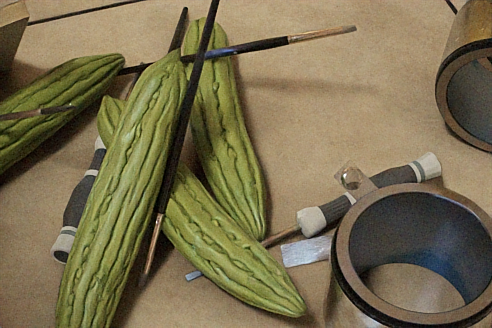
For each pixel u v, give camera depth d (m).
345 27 0.598
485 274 0.523
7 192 0.608
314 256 0.580
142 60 0.690
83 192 0.586
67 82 0.620
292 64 0.692
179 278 0.570
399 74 0.689
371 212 0.530
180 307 0.557
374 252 0.566
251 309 0.558
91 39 0.703
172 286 0.567
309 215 0.581
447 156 0.639
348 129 0.652
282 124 0.653
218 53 0.634
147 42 0.703
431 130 0.654
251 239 0.550
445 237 0.551
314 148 0.640
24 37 0.703
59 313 0.522
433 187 0.534
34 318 0.549
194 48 0.657
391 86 0.680
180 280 0.570
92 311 0.520
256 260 0.534
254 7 0.731
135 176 0.538
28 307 0.553
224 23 0.718
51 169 0.622
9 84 0.671
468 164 0.635
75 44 0.699
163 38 0.706
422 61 0.698
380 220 0.542
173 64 0.556
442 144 0.646
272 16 0.725
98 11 0.724
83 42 0.701
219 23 0.718
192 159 0.631
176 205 0.557
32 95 0.610
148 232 0.592
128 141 0.544
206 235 0.546
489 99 0.660
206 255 0.542
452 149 0.643
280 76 0.683
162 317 0.553
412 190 0.532
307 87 0.677
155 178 0.546
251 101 0.666
